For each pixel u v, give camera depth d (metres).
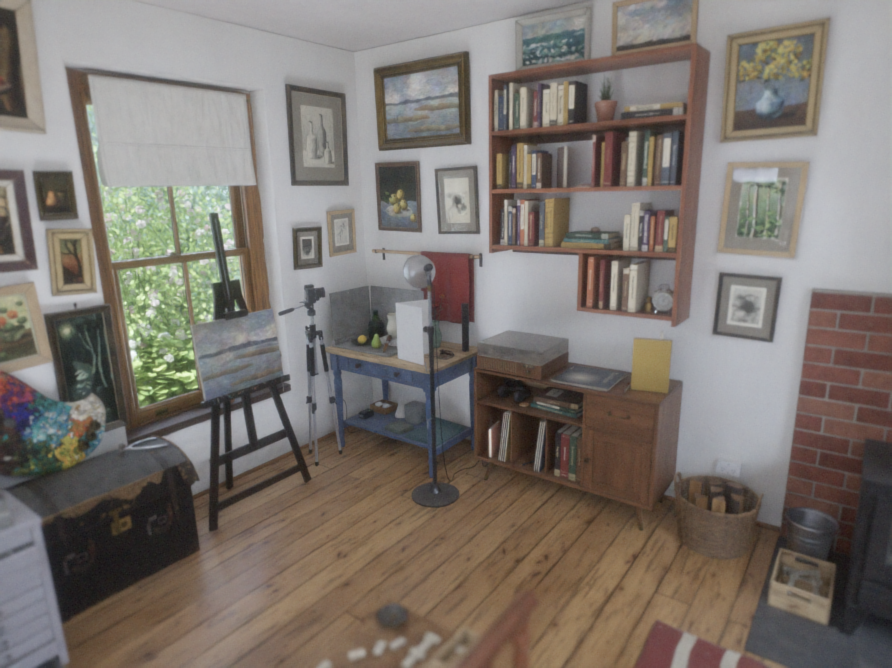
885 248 2.562
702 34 2.809
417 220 4.057
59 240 2.759
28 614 2.019
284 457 4.043
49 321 2.758
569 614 2.507
